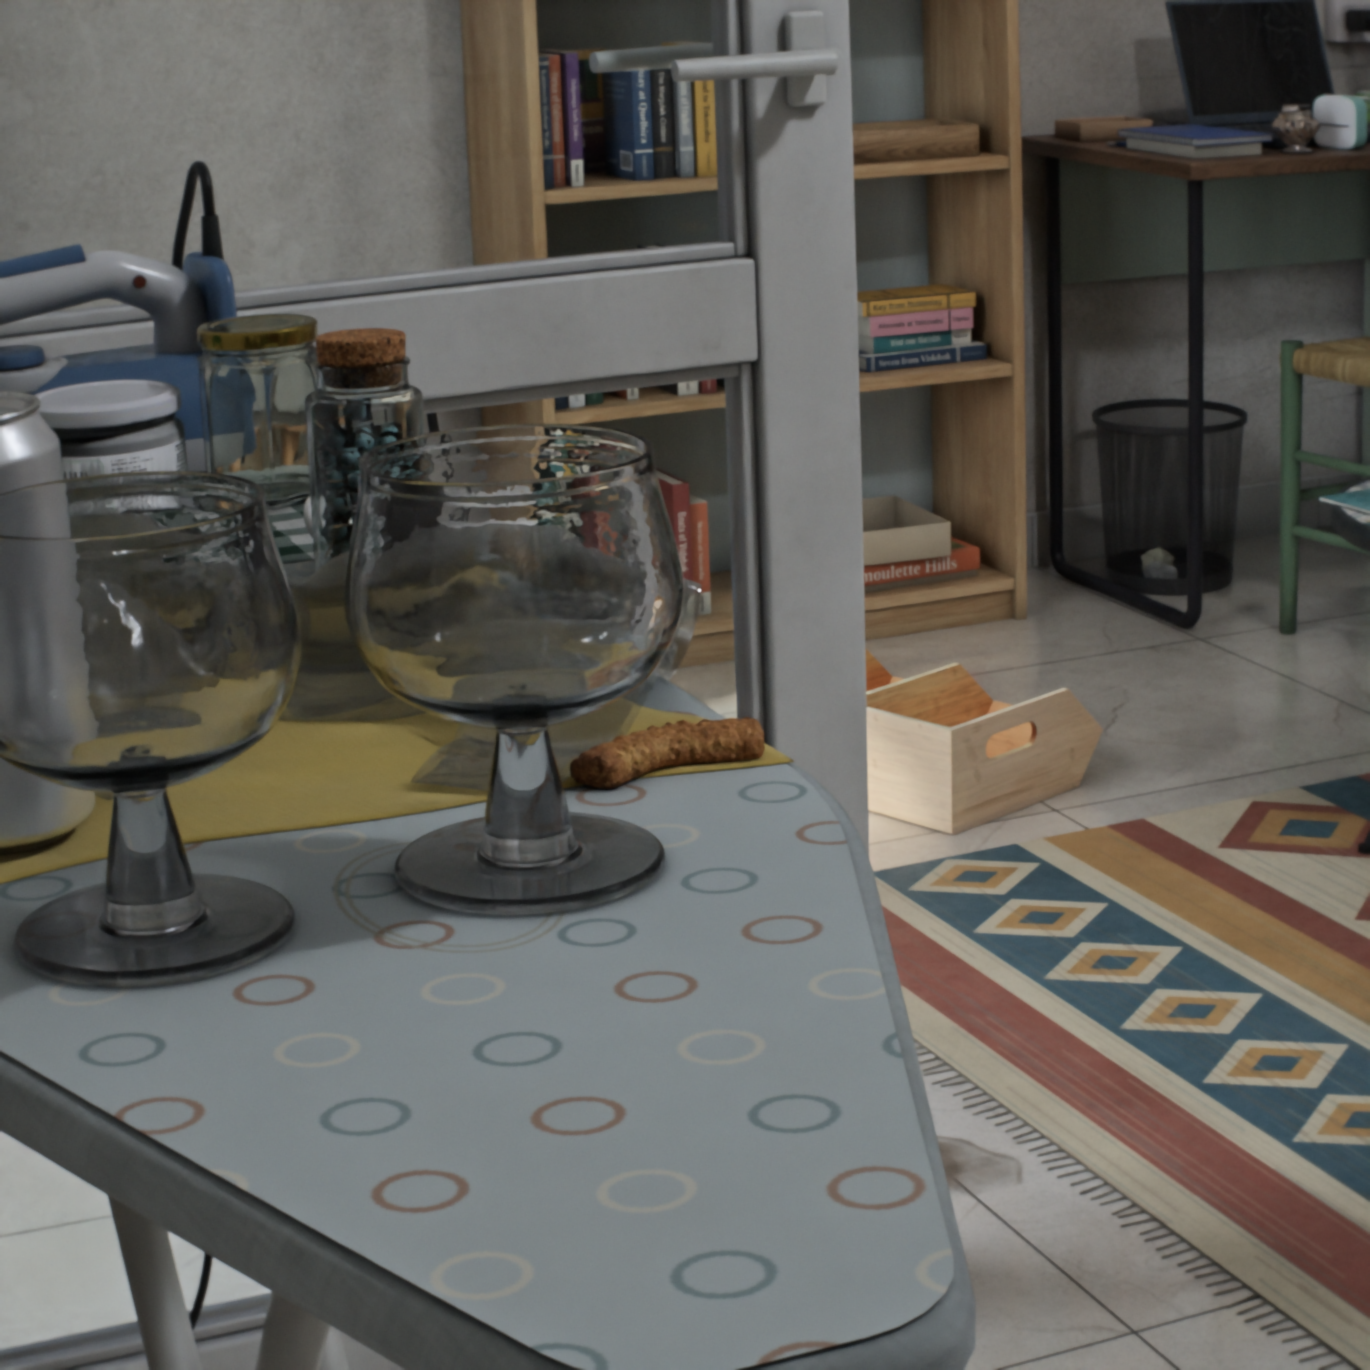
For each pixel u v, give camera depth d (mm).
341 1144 733
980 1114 2700
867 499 4561
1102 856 3374
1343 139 4241
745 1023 802
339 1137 737
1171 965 3032
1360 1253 2374
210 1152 730
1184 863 3338
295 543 1404
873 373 4285
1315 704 3952
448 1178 712
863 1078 762
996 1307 2329
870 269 4510
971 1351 647
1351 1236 2405
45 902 918
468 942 871
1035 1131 2657
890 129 4194
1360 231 4802
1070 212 4570
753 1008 813
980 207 4350
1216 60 4487
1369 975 2976
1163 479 4729
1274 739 3803
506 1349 631
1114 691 4052
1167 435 4466
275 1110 755
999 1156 2609
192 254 1641
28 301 1574
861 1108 744
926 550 4377
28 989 844
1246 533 4938
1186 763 3718
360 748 1068
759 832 961
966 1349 642
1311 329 4895
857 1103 747
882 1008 809
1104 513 4613
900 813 3535
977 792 3497
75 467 1446
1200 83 4469
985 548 4512
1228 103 4490
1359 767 3671
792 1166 712
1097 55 4591
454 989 835
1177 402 4693
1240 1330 2267
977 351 4366
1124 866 3338
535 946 866
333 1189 707
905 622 4385
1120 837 3437
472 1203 697
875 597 4346
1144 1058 2799
